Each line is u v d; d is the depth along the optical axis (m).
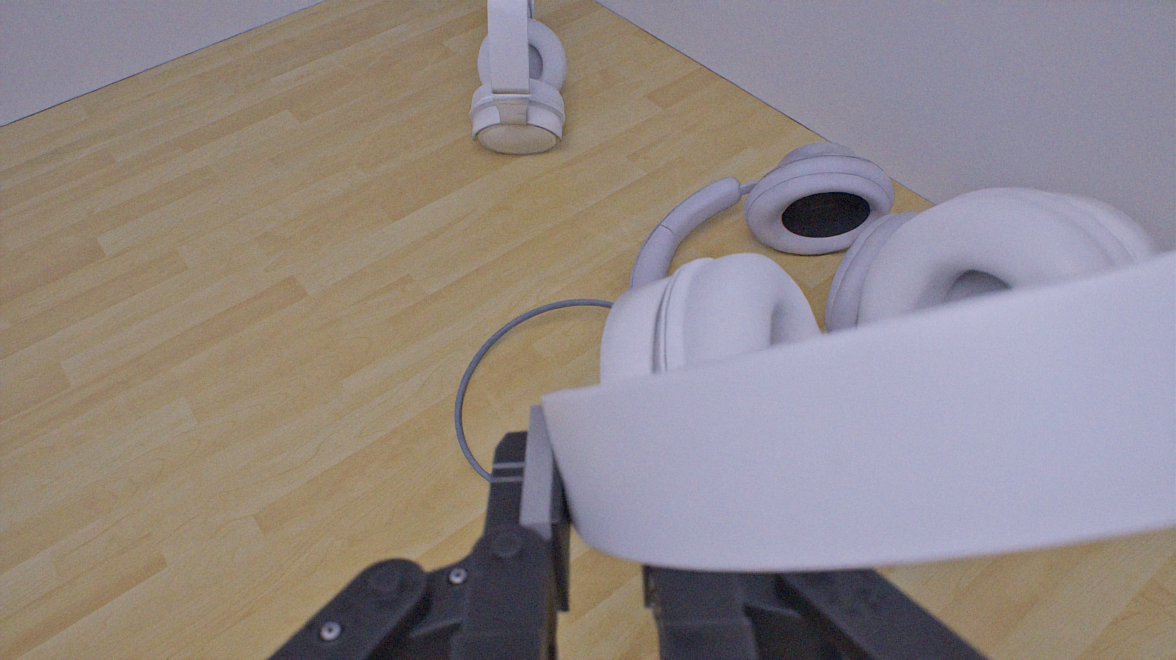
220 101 0.750
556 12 0.818
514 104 0.591
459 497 0.479
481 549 0.136
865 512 0.093
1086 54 0.471
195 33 0.798
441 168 0.672
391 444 0.505
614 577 0.444
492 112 0.620
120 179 0.685
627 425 0.116
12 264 0.626
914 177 0.616
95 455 0.511
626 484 0.119
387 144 0.696
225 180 0.677
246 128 0.722
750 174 0.647
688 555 0.110
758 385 0.098
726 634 0.112
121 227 0.647
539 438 0.161
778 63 0.668
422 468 0.493
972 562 0.438
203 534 0.473
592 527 0.135
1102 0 0.450
